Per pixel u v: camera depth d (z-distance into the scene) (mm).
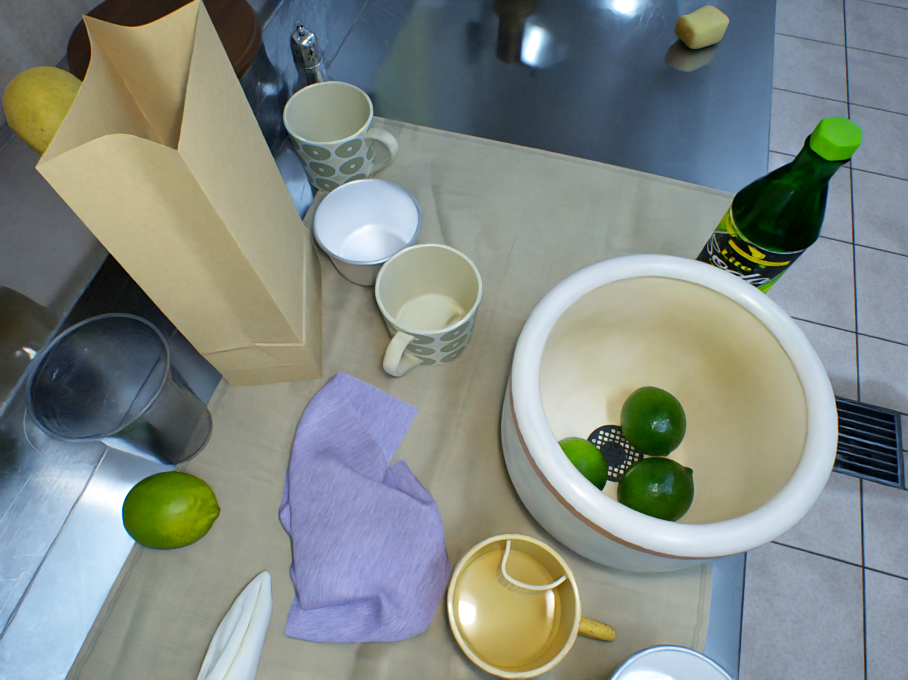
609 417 484
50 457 426
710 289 387
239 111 369
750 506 374
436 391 512
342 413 484
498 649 415
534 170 631
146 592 436
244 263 357
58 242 437
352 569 422
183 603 433
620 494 427
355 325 542
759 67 714
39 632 423
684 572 446
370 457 477
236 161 352
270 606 421
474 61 713
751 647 1204
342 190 545
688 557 302
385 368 455
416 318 537
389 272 488
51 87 423
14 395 382
